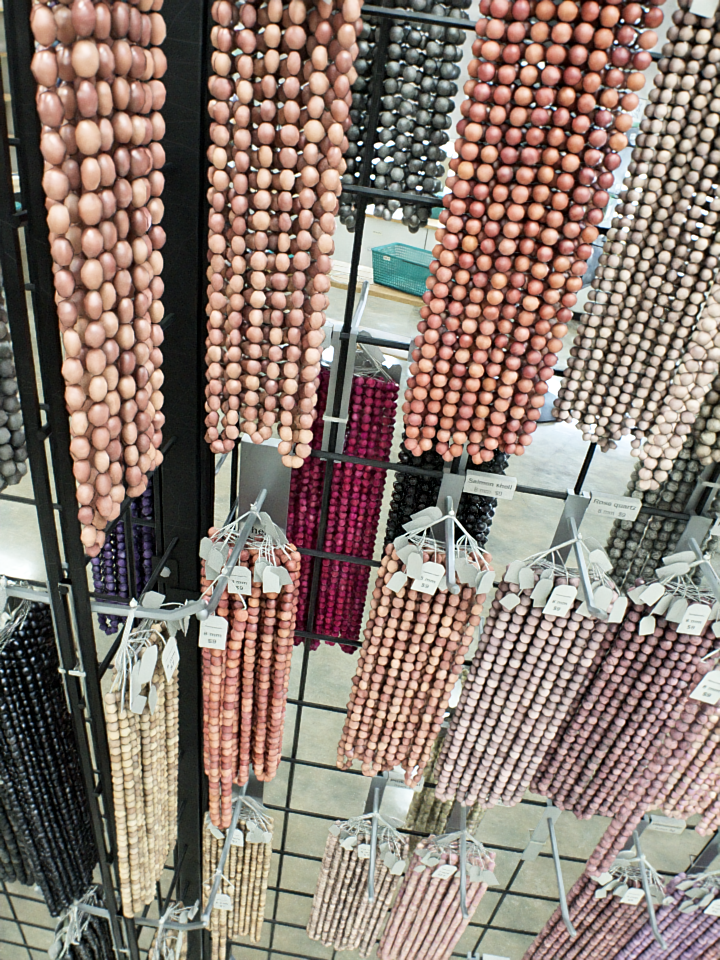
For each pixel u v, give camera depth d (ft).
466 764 1.655
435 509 1.276
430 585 1.298
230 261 1.056
